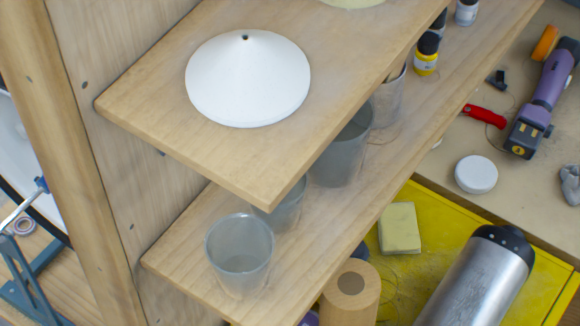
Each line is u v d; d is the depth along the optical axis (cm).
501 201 166.8
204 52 87.4
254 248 113.9
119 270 109.9
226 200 118.2
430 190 168.3
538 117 170.6
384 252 159.1
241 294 110.0
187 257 113.1
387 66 89.7
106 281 116.8
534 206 166.1
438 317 137.4
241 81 83.8
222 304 109.2
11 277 200.0
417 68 130.2
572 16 195.2
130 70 89.3
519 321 152.4
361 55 90.5
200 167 82.9
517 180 169.6
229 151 83.3
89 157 91.0
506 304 140.8
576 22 194.1
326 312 125.0
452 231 163.0
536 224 163.8
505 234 146.0
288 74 85.6
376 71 89.2
